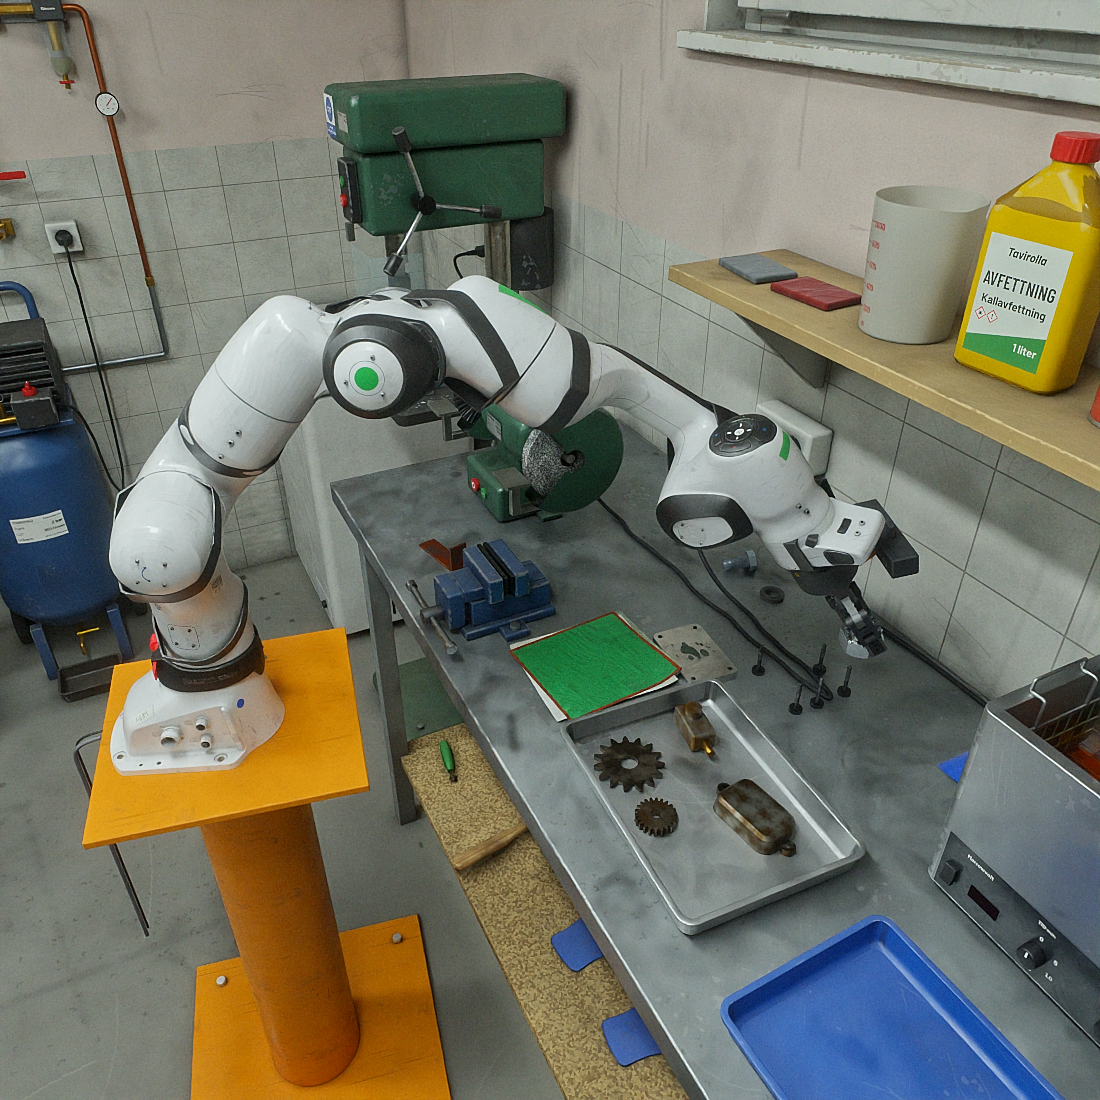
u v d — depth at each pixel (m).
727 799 1.026
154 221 2.425
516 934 1.670
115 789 1.152
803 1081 0.792
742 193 1.391
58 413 2.275
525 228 1.873
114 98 2.190
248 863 1.302
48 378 2.251
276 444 1.002
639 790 1.062
